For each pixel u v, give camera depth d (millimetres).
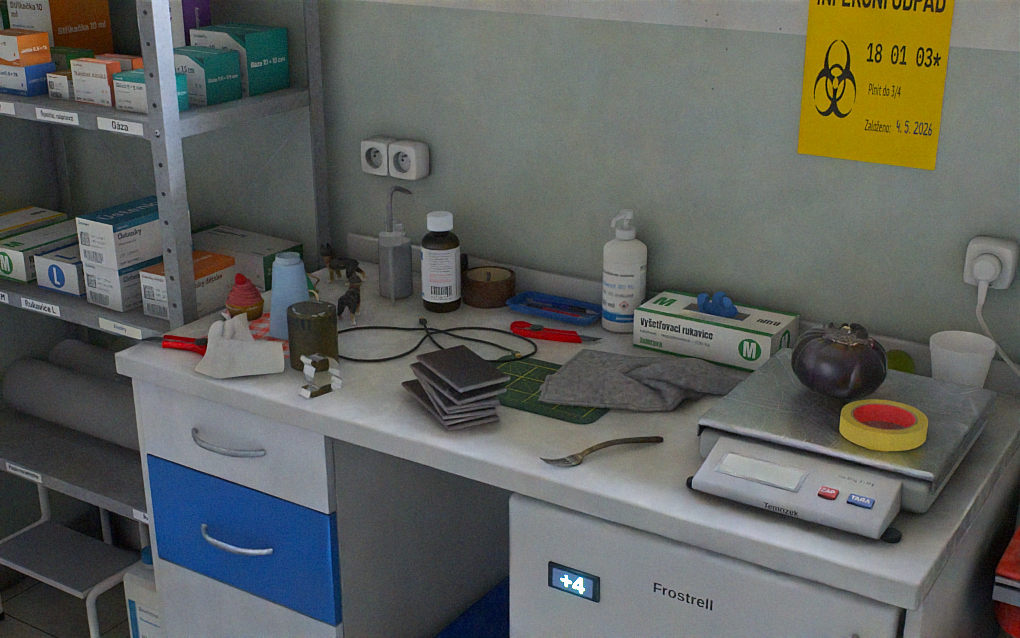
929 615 1524
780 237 2070
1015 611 1666
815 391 1756
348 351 2106
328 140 2524
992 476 1708
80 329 3079
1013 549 1695
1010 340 1920
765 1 1965
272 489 2032
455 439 1798
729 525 1570
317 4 2391
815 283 2061
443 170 2394
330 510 1980
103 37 2622
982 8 1800
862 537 1542
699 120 2084
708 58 2043
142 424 2169
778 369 1856
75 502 3245
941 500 1627
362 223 2542
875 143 1938
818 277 2055
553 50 2191
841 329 1750
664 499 1633
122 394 2712
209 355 2027
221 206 2742
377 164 2442
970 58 1829
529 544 1786
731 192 2092
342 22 2417
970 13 1811
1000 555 1897
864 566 1481
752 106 2028
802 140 1999
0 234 2661
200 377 2009
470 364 1885
